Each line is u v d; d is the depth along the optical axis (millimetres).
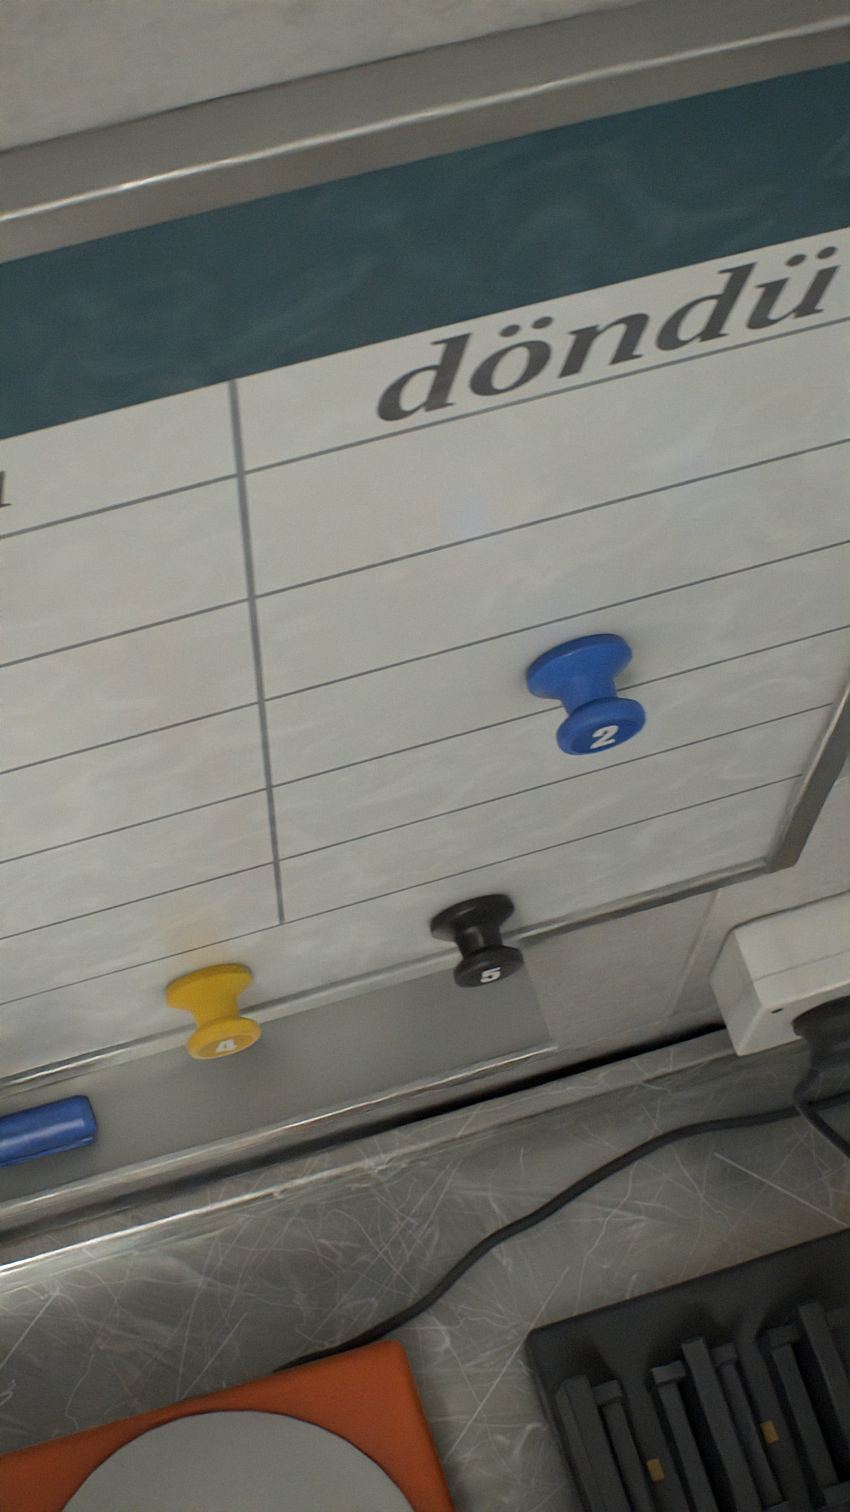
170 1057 956
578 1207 1256
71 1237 1194
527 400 579
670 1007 1221
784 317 580
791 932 1107
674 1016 1239
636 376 584
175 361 516
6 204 447
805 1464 1160
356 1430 1160
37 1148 927
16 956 818
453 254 511
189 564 601
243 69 455
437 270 515
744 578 716
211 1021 888
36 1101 948
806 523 694
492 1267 1243
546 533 648
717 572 706
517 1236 1249
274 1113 948
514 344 553
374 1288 1237
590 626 713
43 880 763
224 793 743
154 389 523
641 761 833
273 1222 1250
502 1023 965
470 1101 1266
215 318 506
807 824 945
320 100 458
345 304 516
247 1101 950
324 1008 966
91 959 844
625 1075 1234
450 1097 1244
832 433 645
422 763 771
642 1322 1198
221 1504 1138
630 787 853
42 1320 1226
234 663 661
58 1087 950
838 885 1106
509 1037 962
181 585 610
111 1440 1155
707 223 530
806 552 713
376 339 533
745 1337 1196
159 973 880
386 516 611
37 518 558
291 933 884
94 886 781
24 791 696
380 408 561
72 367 506
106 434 534
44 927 801
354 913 886
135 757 698
